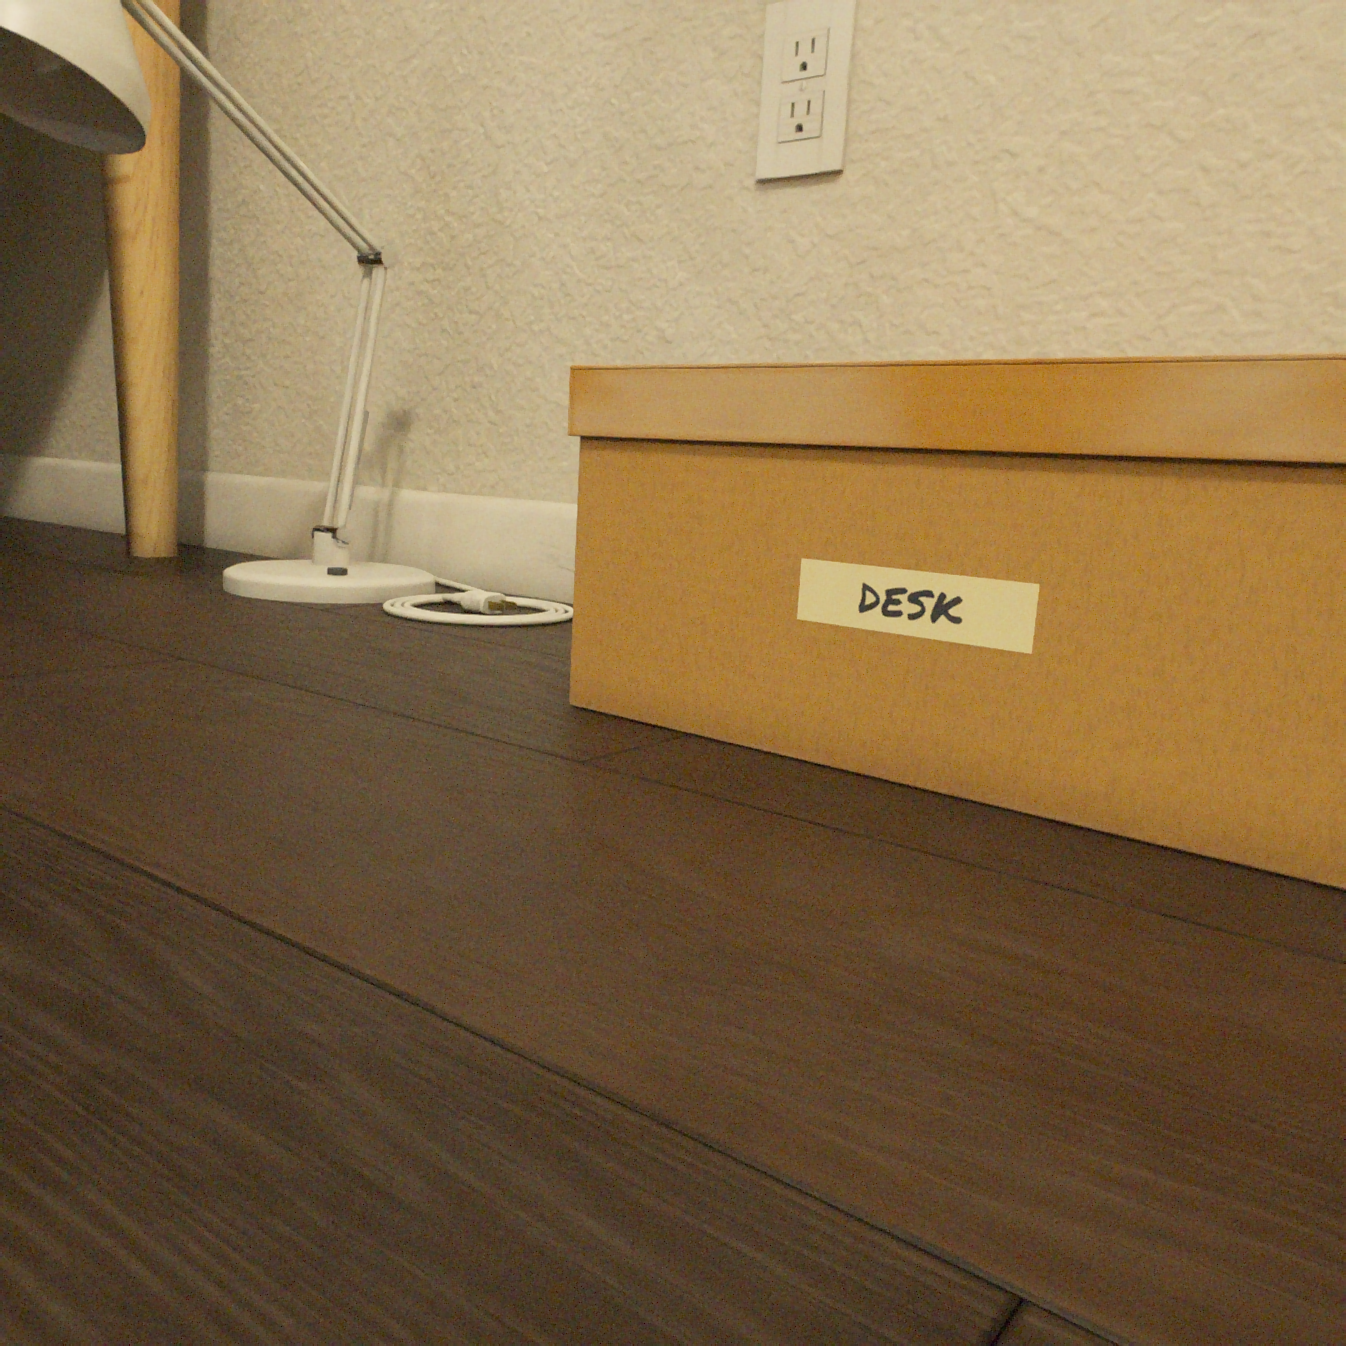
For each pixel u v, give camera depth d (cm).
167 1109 20.7
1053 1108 22.4
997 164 72.5
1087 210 69.6
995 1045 24.8
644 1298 16.7
